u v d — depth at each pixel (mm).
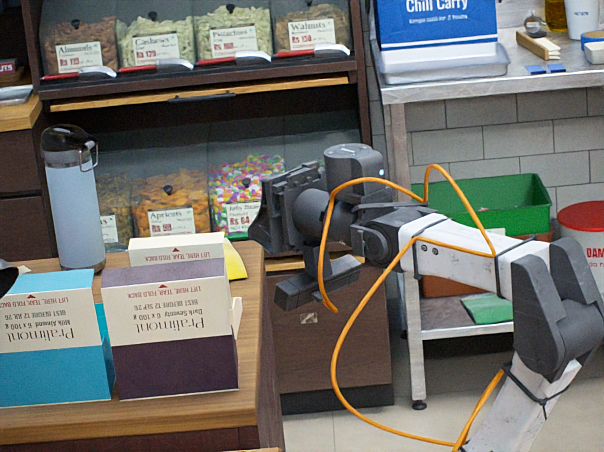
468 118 4313
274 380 2701
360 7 4208
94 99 3899
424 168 4362
